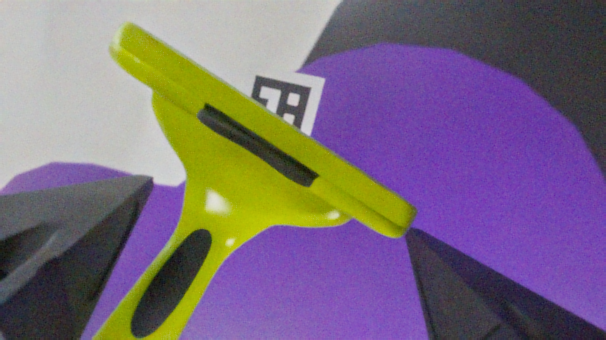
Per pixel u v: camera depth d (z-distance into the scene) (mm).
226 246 104
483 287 88
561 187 132
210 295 181
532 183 135
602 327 130
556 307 87
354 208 94
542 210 134
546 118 133
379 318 155
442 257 101
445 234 145
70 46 204
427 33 144
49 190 80
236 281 176
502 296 85
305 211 97
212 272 102
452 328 89
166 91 89
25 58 215
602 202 128
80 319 73
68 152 207
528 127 135
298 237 165
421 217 148
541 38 132
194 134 93
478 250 142
